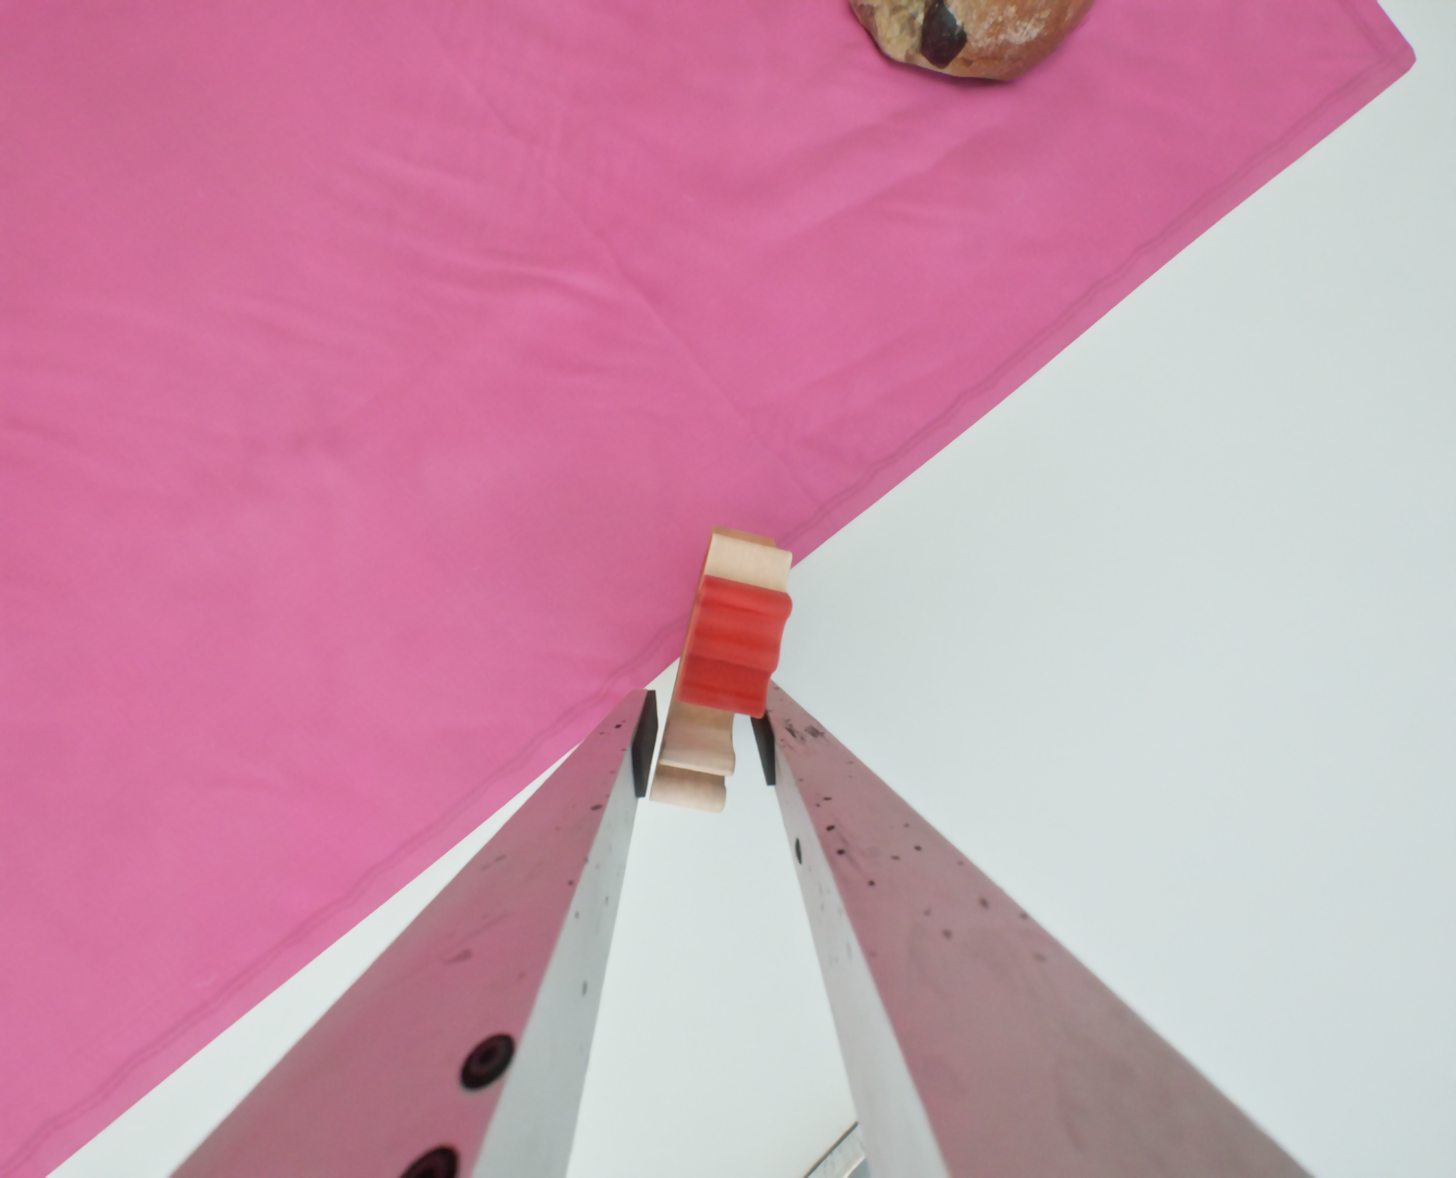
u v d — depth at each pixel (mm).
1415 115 199
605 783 77
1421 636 191
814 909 66
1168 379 189
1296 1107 180
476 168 173
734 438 176
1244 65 195
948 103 186
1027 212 187
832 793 70
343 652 164
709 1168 166
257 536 163
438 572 167
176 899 158
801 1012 170
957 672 179
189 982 157
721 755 114
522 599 168
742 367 177
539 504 170
